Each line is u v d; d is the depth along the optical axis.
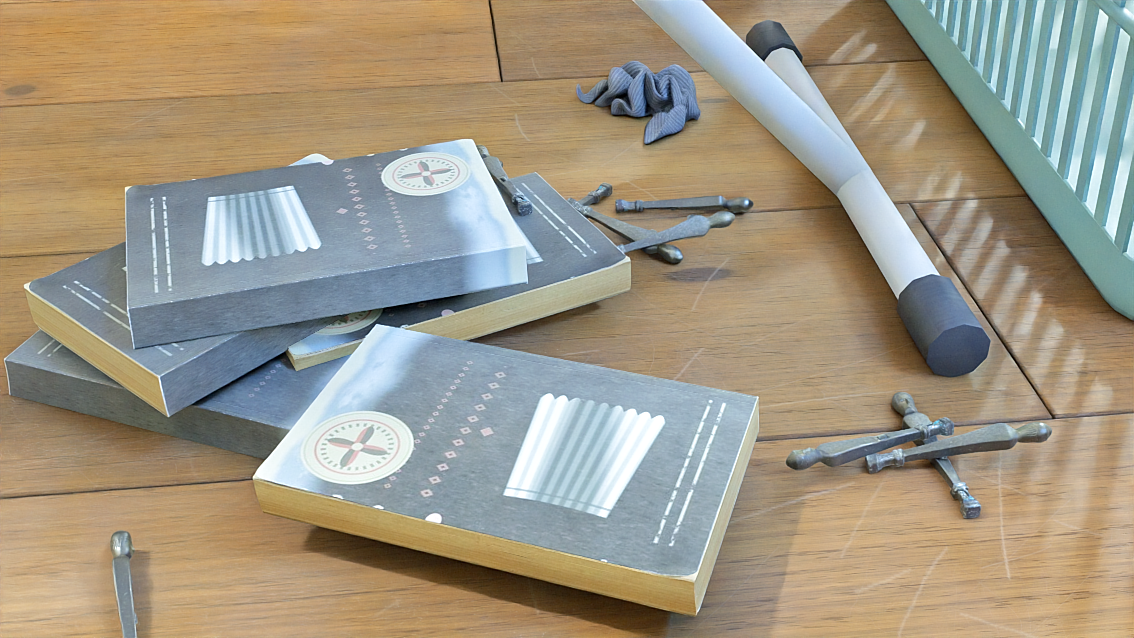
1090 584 0.500
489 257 0.583
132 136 0.834
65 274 0.608
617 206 0.740
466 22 0.997
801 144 0.712
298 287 0.563
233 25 0.995
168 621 0.487
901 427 0.581
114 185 0.778
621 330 0.646
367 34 0.978
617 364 0.622
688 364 0.622
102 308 0.582
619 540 0.464
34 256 0.710
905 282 0.641
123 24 0.999
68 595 0.499
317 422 0.522
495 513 0.477
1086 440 0.572
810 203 0.754
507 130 0.838
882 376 0.613
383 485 0.490
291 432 0.517
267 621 0.487
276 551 0.518
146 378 0.547
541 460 0.501
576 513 0.476
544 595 0.497
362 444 0.510
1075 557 0.512
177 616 0.489
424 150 0.661
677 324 0.650
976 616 0.486
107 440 0.577
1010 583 0.500
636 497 0.483
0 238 0.727
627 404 0.530
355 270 0.568
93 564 0.512
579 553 0.459
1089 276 0.677
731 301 0.668
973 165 0.792
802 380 0.611
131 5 1.033
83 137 0.834
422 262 0.574
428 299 0.583
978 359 0.607
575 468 0.497
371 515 0.484
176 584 0.503
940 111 0.857
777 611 0.489
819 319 0.653
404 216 0.607
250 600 0.496
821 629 0.482
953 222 0.734
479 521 0.474
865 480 0.551
